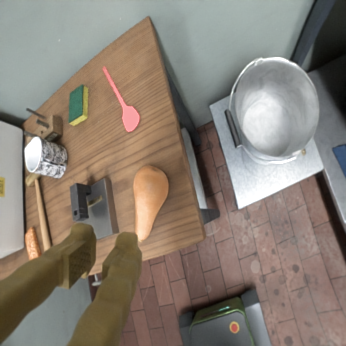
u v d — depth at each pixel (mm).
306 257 955
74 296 1182
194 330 890
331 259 910
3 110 554
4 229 455
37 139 434
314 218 970
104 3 413
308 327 901
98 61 503
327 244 927
